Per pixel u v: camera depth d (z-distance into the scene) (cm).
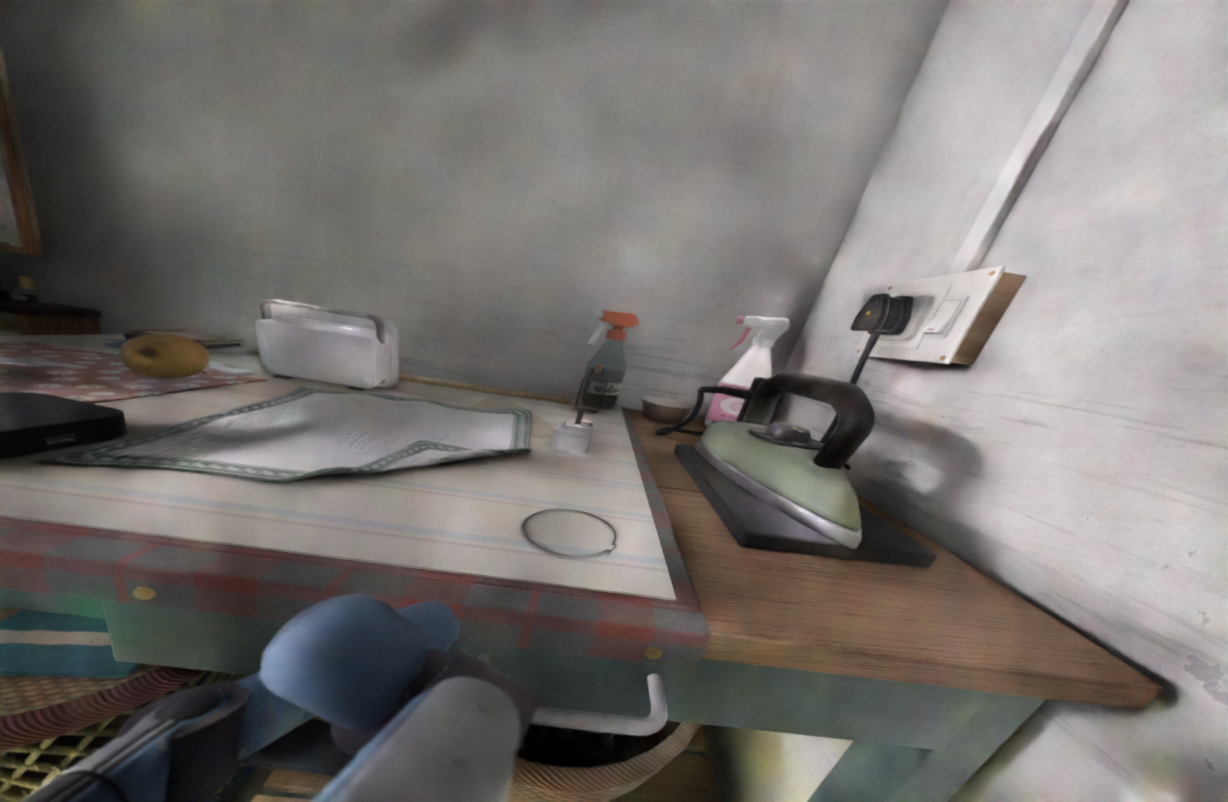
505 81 60.3
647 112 61.7
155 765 6.5
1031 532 30.8
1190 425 24.3
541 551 23.3
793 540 29.0
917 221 51.6
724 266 69.5
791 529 30.3
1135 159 30.5
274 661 6.4
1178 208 27.4
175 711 7.5
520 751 55.1
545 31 58.2
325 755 51.0
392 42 58.7
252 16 57.7
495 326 73.2
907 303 43.2
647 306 71.9
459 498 28.2
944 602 26.2
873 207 61.8
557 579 21.0
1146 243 28.6
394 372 57.0
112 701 41.6
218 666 23.6
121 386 40.1
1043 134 37.0
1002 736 26.4
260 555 19.5
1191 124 27.8
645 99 61.1
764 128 62.4
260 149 63.5
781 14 57.5
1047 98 37.3
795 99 61.0
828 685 24.1
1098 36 34.5
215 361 57.8
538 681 24.0
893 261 54.1
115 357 50.8
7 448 23.7
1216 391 23.6
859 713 24.9
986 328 37.8
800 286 70.6
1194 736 21.3
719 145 63.2
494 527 25.1
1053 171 36.3
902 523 39.2
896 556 29.8
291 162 64.1
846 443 30.9
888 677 21.0
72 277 70.3
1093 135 33.8
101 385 39.5
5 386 35.2
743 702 24.6
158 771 6.5
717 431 45.0
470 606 18.4
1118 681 21.3
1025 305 35.6
